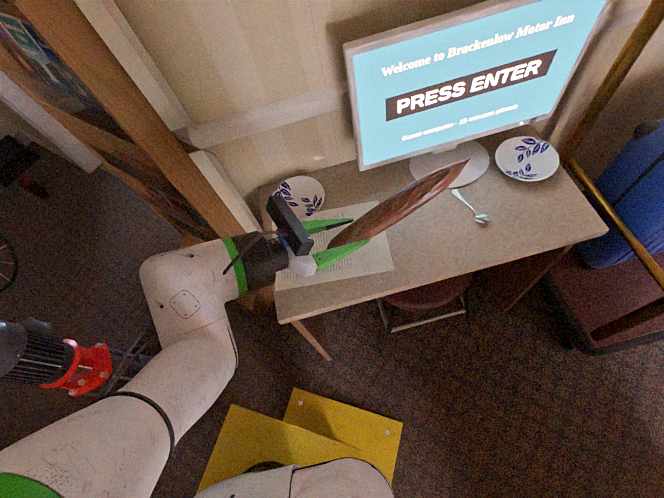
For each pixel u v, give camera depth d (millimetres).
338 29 672
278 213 569
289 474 467
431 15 690
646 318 889
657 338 1099
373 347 1463
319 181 977
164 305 487
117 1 555
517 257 803
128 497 255
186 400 390
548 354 1348
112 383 425
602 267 1144
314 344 1175
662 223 896
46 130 1951
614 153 1293
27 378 1006
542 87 762
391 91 679
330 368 1450
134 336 1658
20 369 971
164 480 1349
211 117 774
